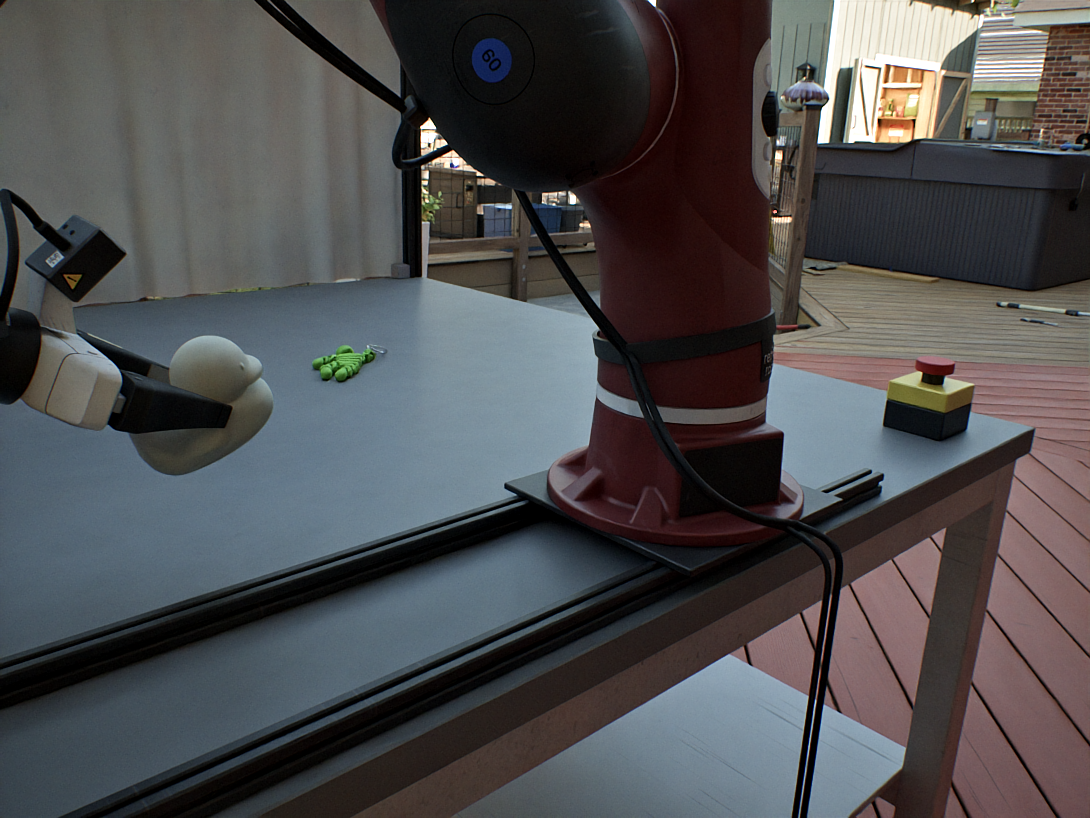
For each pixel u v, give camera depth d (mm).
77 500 755
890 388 1012
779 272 5967
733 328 649
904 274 6955
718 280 646
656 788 1137
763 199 654
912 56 12453
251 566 656
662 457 667
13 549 668
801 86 5569
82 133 1444
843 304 5767
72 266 518
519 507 726
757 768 1180
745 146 633
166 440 599
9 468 817
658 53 541
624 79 481
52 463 832
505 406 1048
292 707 501
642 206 653
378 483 813
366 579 638
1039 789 1515
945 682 1119
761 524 636
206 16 1533
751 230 652
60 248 519
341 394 1070
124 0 1443
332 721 459
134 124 1501
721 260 647
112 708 495
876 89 11935
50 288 521
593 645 572
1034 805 1469
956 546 1078
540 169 491
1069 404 3738
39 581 624
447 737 499
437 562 672
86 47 1413
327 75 1698
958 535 1073
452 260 6997
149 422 534
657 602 627
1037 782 1524
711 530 656
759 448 680
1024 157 6352
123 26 1453
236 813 424
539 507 742
